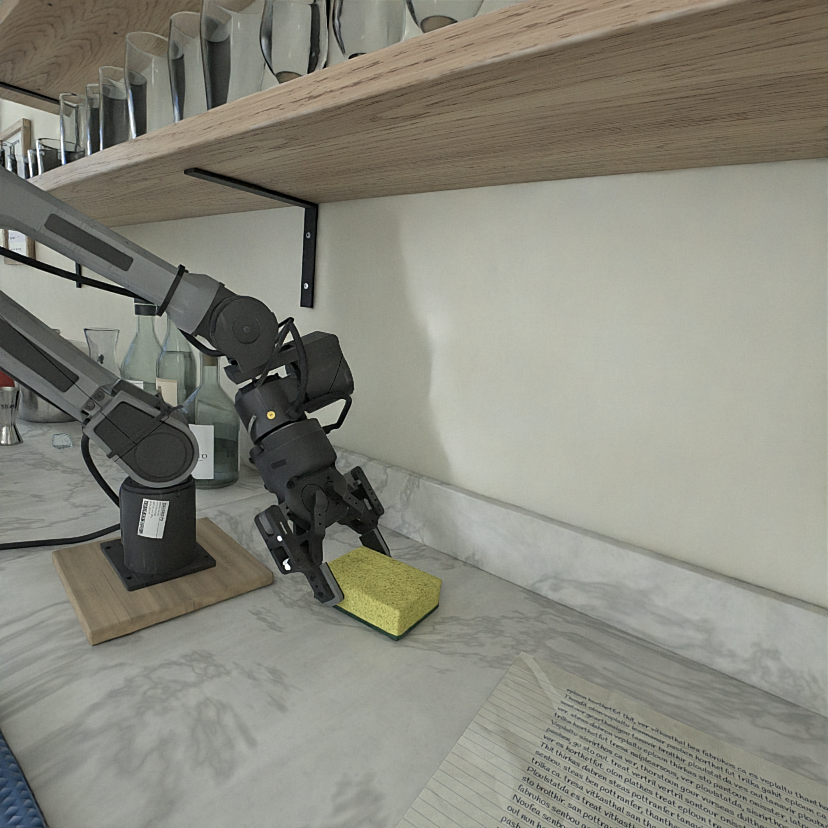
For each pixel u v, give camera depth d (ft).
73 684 1.081
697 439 1.354
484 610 1.527
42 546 1.645
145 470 1.340
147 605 1.323
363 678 1.194
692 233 1.308
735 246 1.250
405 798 0.897
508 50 0.832
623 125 1.061
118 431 1.284
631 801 0.924
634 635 1.455
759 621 1.247
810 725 1.148
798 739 1.103
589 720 1.120
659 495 1.432
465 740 1.038
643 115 1.001
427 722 1.078
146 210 2.717
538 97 0.971
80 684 1.083
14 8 2.463
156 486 1.370
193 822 0.816
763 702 1.217
